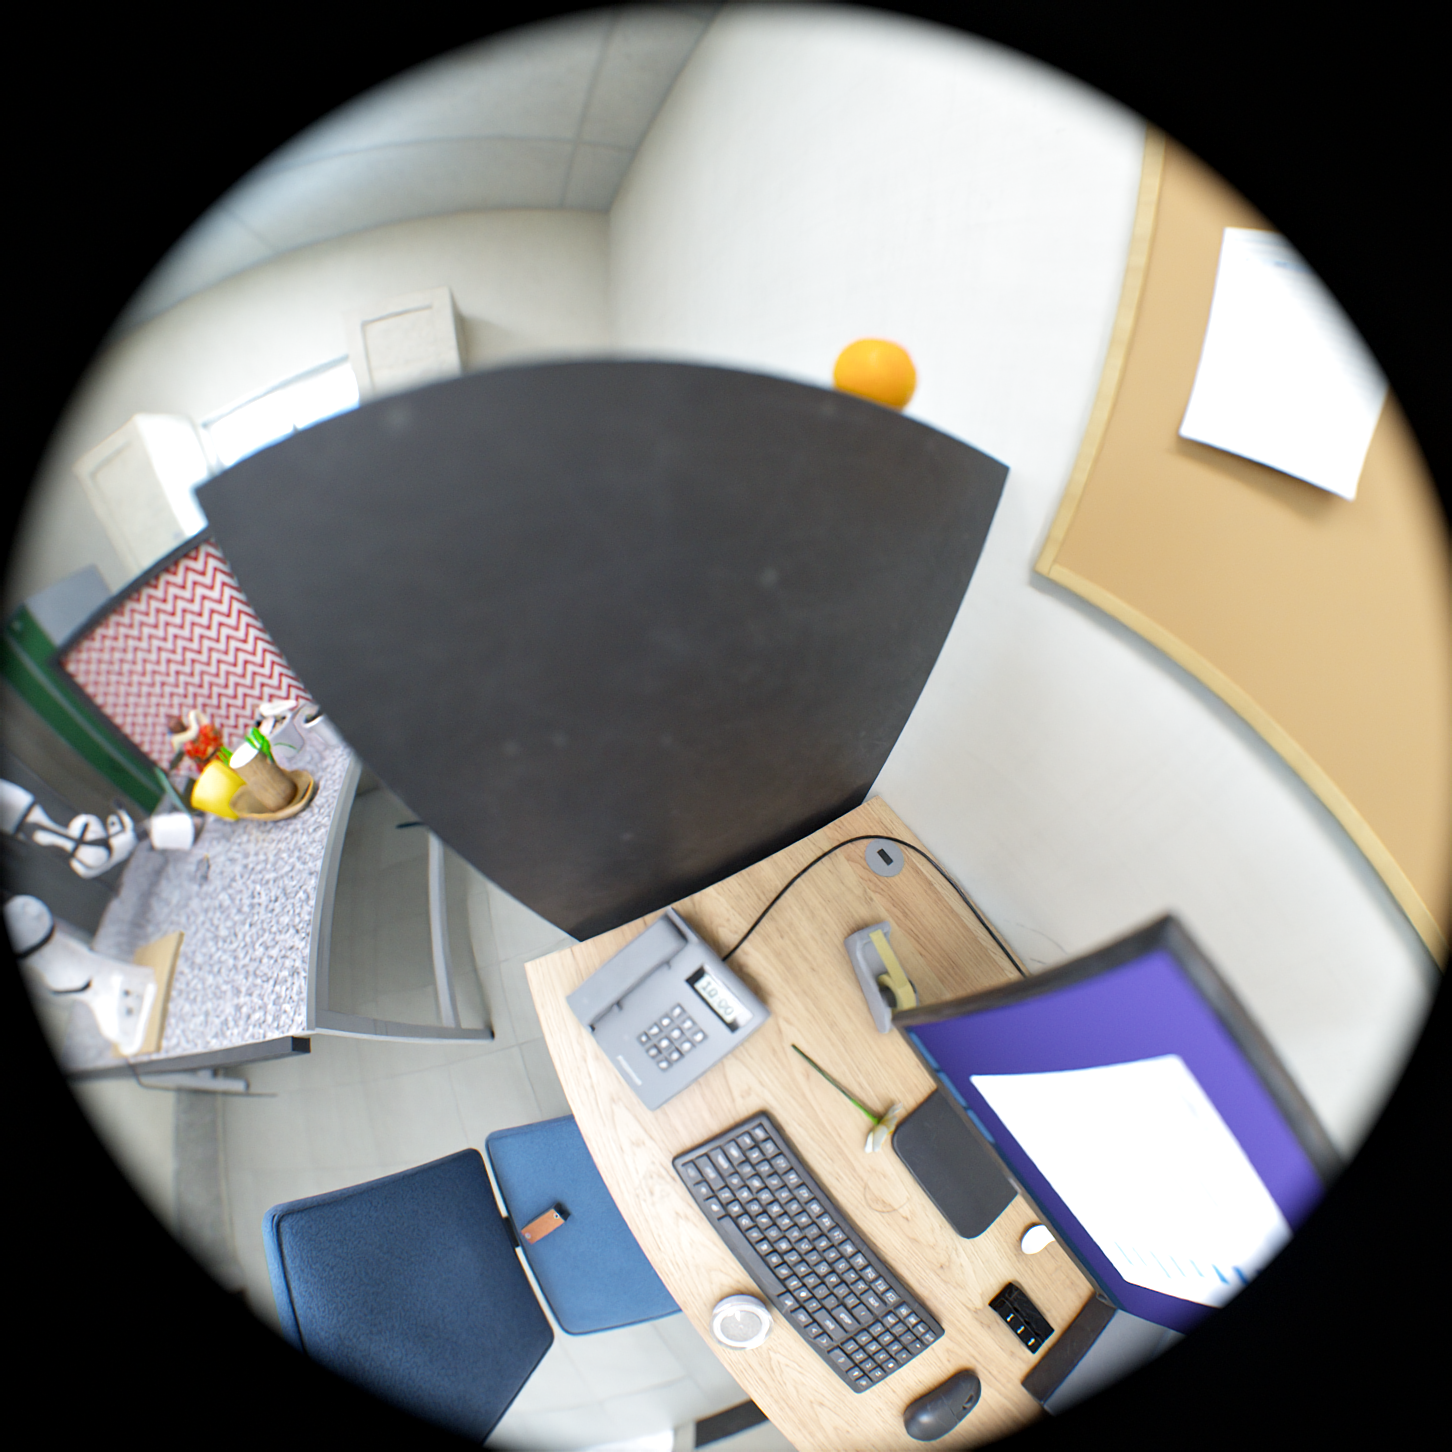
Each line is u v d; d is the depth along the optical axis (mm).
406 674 135
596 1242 220
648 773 291
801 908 488
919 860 544
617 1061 308
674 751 289
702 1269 132
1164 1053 60
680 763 304
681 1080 291
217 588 362
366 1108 431
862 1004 384
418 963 855
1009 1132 143
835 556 230
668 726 266
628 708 234
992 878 443
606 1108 276
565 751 229
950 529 266
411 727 153
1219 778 144
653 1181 215
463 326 623
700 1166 224
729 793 383
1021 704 344
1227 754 135
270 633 77
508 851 263
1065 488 196
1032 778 353
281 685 682
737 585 210
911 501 223
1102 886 276
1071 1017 115
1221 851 142
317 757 624
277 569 66
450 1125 504
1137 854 233
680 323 557
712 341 511
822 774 481
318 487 62
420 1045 658
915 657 396
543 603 157
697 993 349
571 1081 294
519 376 81
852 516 211
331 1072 457
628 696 227
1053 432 184
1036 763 344
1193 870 170
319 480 60
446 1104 549
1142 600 177
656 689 236
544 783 237
